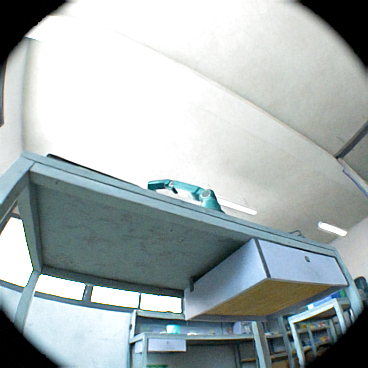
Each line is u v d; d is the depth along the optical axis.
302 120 2.927
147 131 2.972
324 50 2.212
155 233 0.604
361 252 4.715
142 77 2.098
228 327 3.105
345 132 3.075
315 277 0.582
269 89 2.600
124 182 0.487
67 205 0.502
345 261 5.061
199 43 2.202
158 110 2.759
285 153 3.351
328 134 3.102
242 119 2.490
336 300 1.328
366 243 4.663
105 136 2.993
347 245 5.166
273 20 2.014
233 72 2.444
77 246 0.642
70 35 1.740
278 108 2.792
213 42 2.197
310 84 2.542
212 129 2.996
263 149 3.281
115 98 2.609
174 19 2.015
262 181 3.785
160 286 0.907
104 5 1.850
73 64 2.264
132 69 2.034
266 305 0.773
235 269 0.608
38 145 3.014
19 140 2.826
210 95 2.269
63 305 2.372
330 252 0.740
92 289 2.714
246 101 2.538
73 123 2.811
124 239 0.620
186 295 0.830
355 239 5.000
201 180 3.700
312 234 5.269
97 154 3.207
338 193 4.141
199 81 2.156
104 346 2.252
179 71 2.075
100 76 2.398
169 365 2.406
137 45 1.946
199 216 0.528
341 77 2.446
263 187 3.898
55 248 0.650
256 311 0.834
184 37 2.151
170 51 2.252
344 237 5.328
